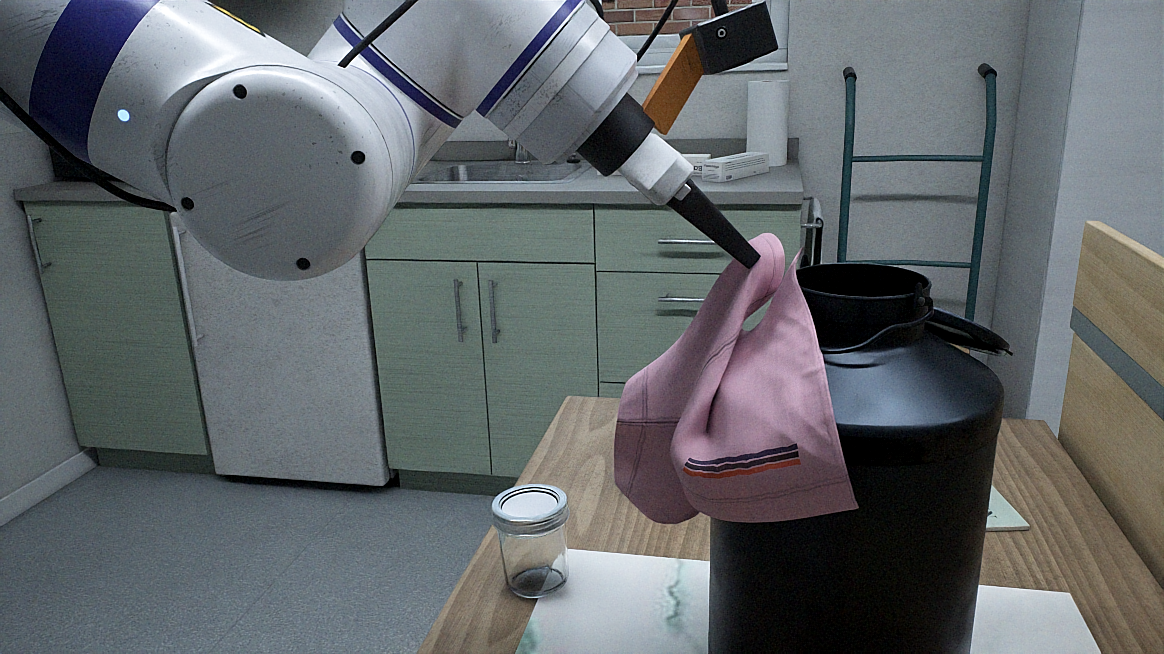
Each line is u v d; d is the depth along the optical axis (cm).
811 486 56.7
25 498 256.5
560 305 226.5
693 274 216.7
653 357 225.7
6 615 208.6
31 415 259.0
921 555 57.9
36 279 259.0
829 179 259.0
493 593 84.9
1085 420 107.3
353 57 48.0
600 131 57.2
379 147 40.8
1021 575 84.9
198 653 193.1
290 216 40.4
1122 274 97.7
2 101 38.9
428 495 258.1
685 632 78.1
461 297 231.6
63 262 254.1
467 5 52.3
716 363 61.8
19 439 255.1
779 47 262.7
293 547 233.3
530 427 239.4
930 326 73.0
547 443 116.4
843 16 244.7
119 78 38.9
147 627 202.5
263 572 222.5
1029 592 82.1
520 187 222.4
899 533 57.1
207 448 265.1
